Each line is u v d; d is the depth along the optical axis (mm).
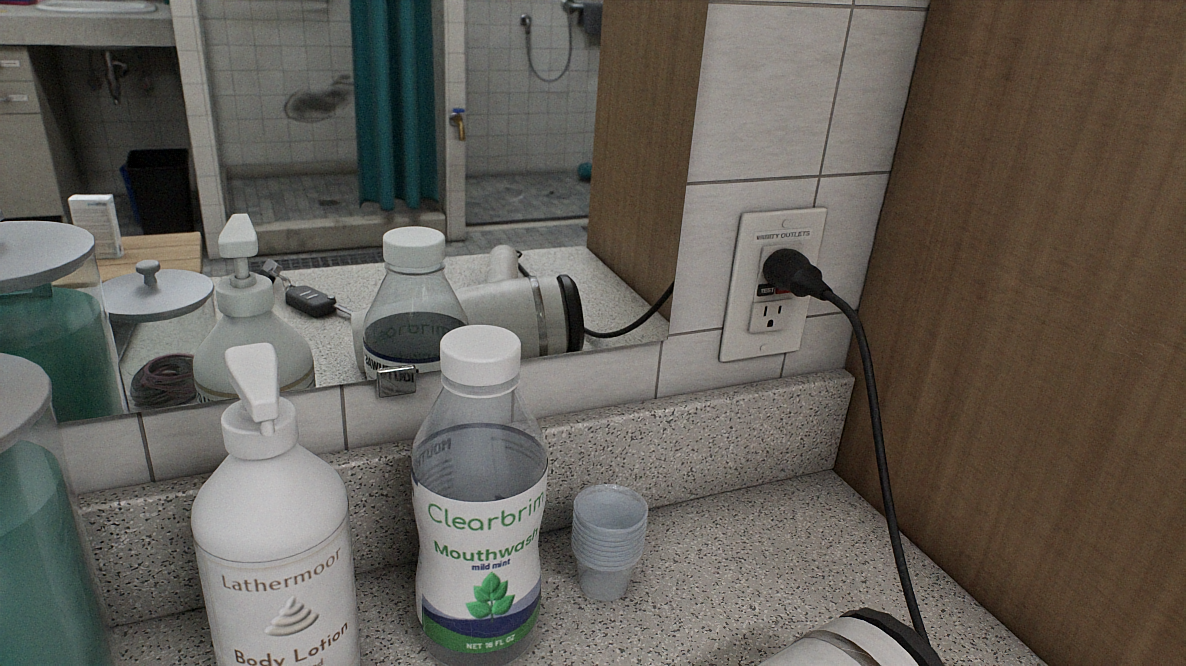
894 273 606
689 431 610
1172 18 410
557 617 527
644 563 578
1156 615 454
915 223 582
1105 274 457
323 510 405
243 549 386
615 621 528
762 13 505
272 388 355
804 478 681
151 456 479
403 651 495
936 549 601
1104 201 453
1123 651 475
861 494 670
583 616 530
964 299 550
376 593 536
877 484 651
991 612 561
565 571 565
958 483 574
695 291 580
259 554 388
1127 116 436
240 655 418
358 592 536
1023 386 515
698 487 640
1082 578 493
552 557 577
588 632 518
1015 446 526
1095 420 473
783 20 513
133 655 480
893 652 404
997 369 532
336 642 438
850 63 546
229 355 378
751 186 559
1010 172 506
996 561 551
